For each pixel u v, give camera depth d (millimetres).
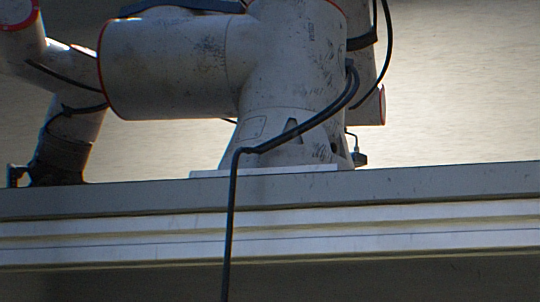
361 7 1106
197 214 638
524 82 2093
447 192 600
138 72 709
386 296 1148
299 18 708
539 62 2104
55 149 1055
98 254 640
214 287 1048
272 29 704
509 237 592
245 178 630
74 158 1072
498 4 2179
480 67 2129
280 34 701
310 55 702
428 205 609
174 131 2229
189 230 636
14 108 2347
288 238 619
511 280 1006
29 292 1082
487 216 600
